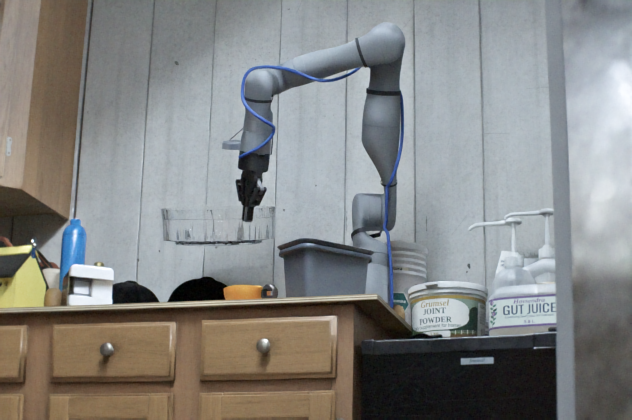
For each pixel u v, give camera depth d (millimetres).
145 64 3915
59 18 3831
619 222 1185
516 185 3503
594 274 1194
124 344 2987
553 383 2732
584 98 1245
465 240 3499
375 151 3187
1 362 3060
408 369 2825
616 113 1212
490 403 2756
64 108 3840
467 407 2767
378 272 3184
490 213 3501
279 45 3813
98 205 3825
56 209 3755
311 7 3818
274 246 3649
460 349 2805
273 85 3183
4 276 3146
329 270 2995
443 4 3709
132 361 2970
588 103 1240
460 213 3523
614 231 1187
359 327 2930
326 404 2821
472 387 2777
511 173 3516
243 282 3635
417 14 3722
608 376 1157
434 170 3577
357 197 3246
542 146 3514
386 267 3203
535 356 2759
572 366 1190
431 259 3510
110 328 3007
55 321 3073
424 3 3726
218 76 3836
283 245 3020
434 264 3504
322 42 3776
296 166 3689
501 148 3543
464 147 3572
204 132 3797
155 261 3725
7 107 3568
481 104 3596
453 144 3583
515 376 2758
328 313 2899
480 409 2759
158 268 3716
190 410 2921
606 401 1153
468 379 2784
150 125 3852
